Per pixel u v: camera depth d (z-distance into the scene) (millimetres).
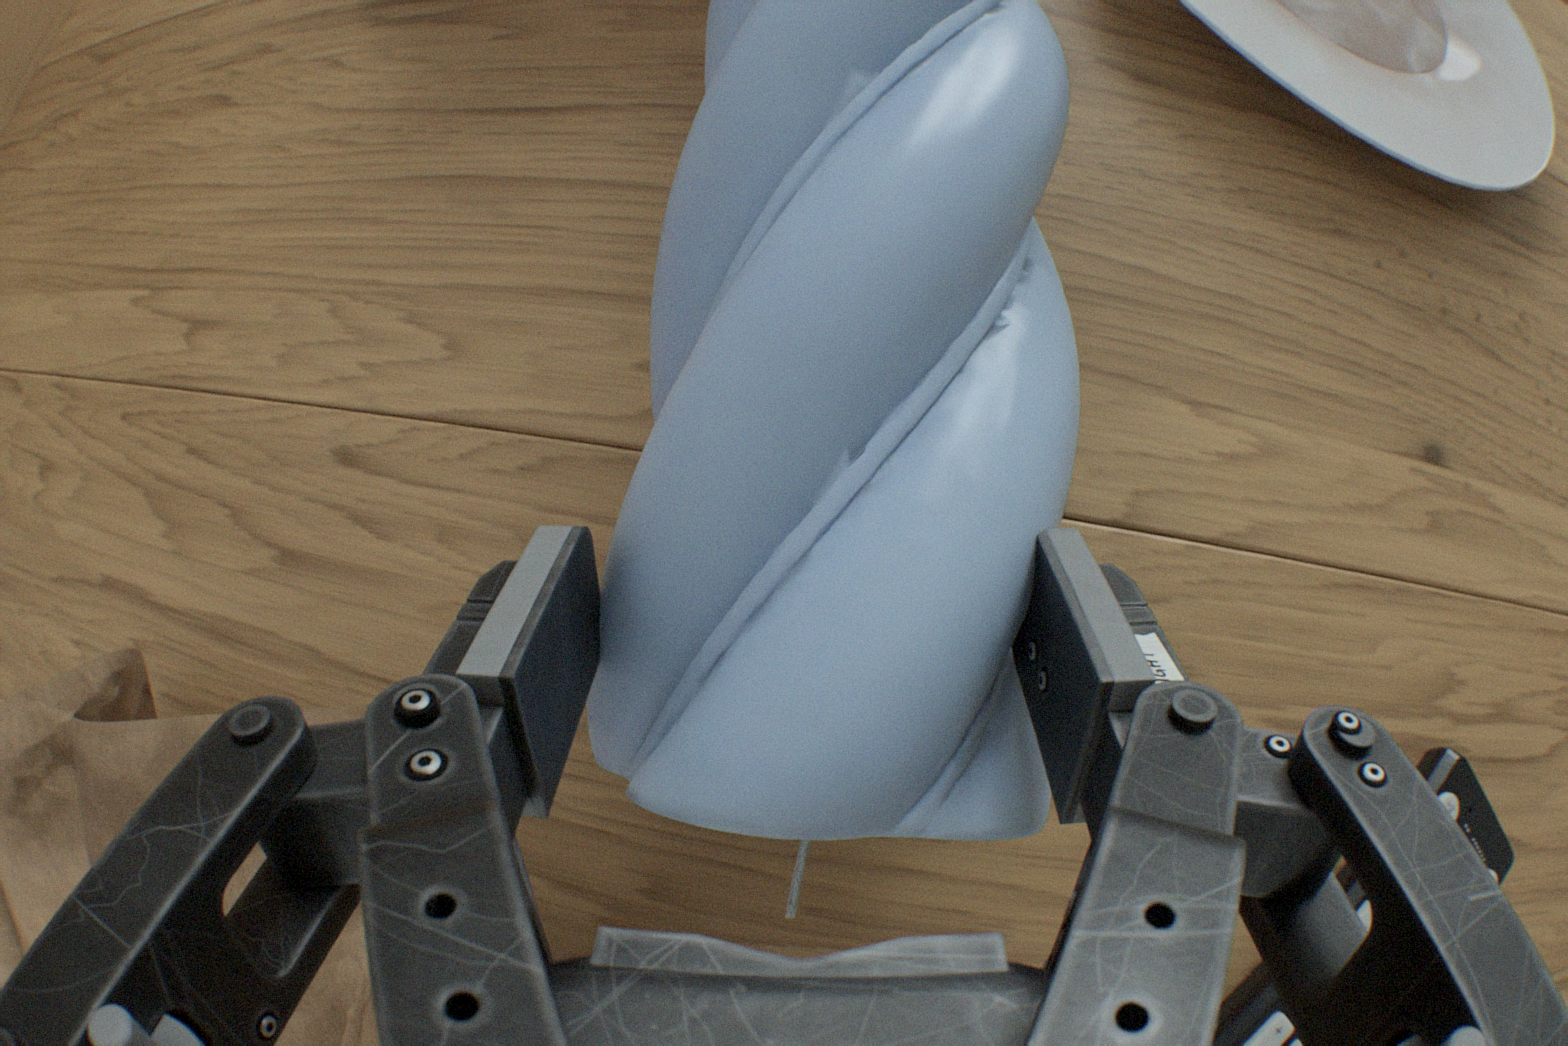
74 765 164
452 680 84
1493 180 152
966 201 110
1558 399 158
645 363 189
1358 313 171
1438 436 163
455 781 71
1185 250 179
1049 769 98
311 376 200
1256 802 68
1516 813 143
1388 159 175
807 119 122
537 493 187
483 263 198
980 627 103
